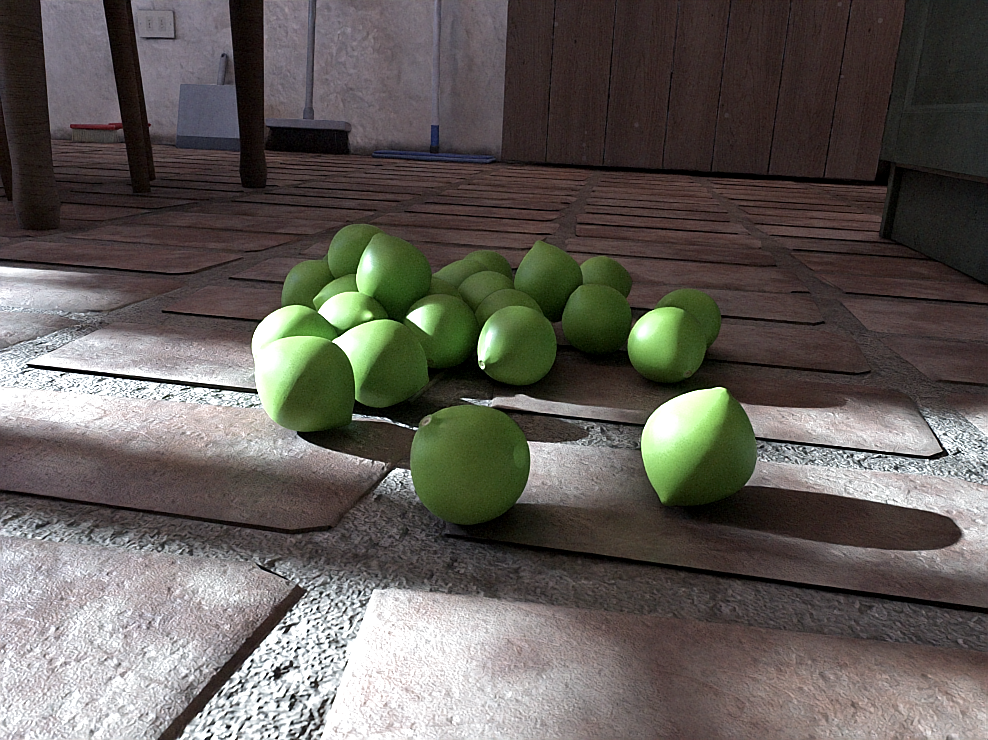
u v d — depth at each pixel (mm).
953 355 637
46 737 220
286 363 405
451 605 287
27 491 356
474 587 303
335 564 314
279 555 318
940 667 264
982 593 309
